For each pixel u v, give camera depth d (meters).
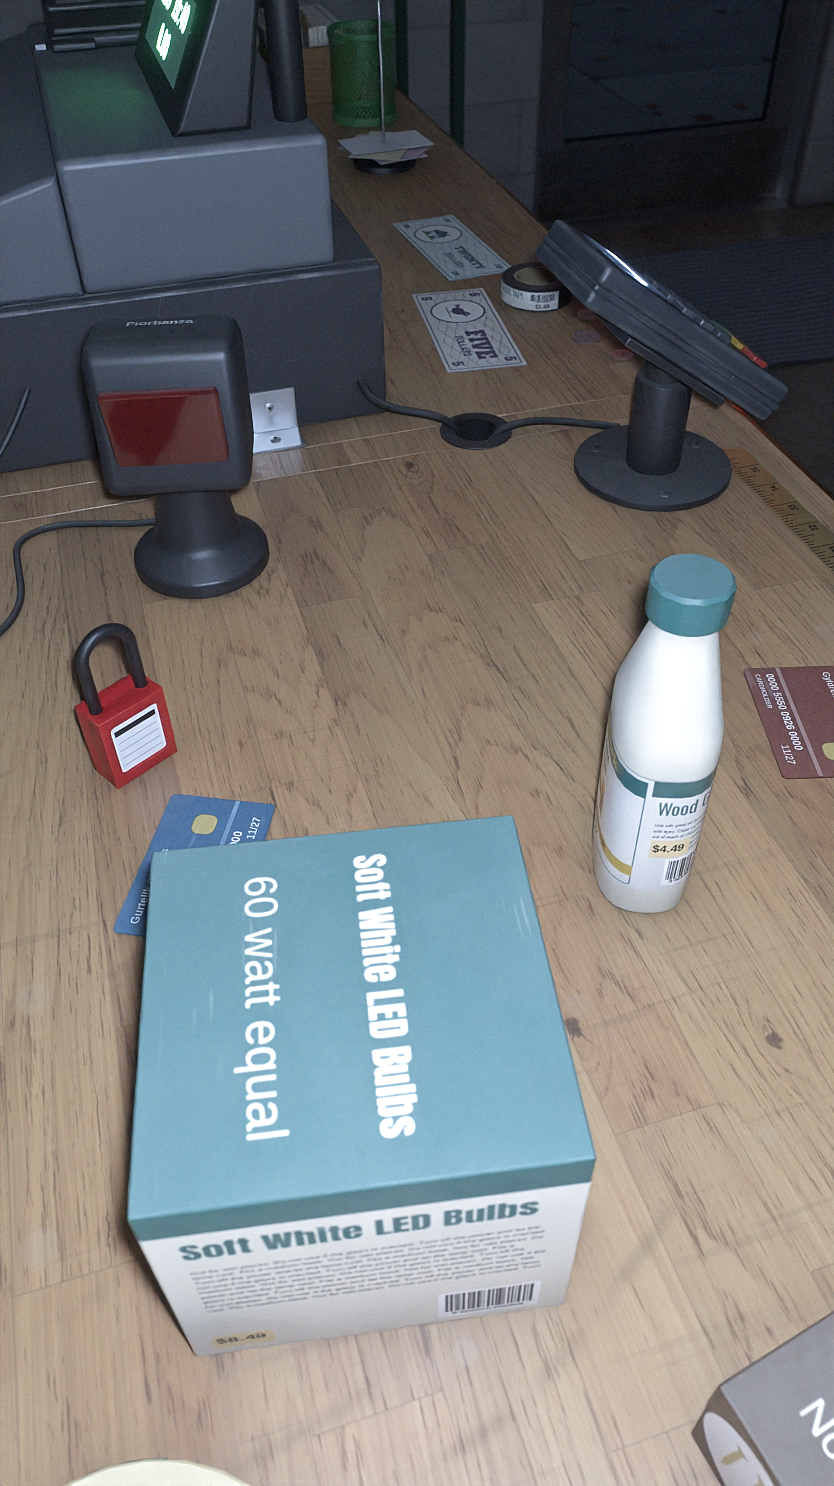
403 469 0.773
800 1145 0.418
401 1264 0.333
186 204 0.695
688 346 0.663
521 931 0.351
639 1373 0.363
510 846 0.376
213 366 0.574
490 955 0.345
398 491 0.752
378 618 0.652
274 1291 0.335
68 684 0.612
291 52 0.684
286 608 0.660
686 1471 0.343
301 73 0.696
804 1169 0.412
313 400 0.803
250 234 0.719
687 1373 0.363
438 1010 0.331
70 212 0.679
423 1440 0.350
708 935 0.488
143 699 0.536
